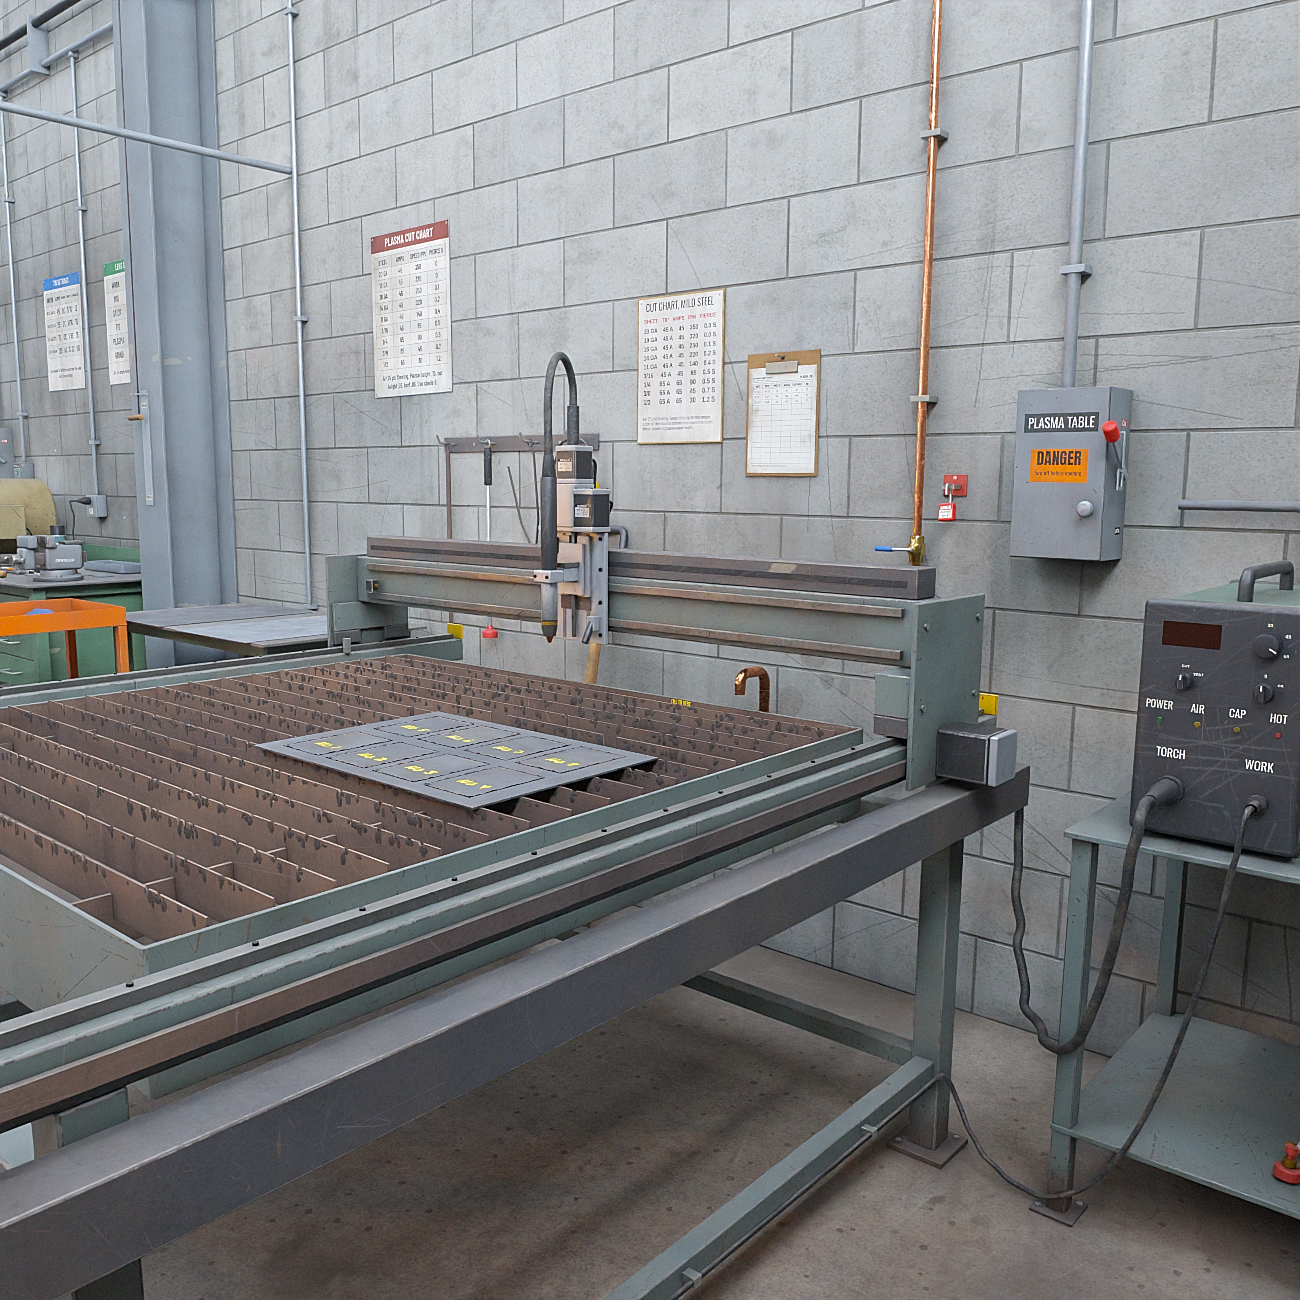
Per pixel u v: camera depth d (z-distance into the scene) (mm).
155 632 4119
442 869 1388
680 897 1469
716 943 1446
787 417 3002
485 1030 1152
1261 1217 2053
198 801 1628
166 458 4713
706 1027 2777
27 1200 834
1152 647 1885
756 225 3005
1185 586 2415
